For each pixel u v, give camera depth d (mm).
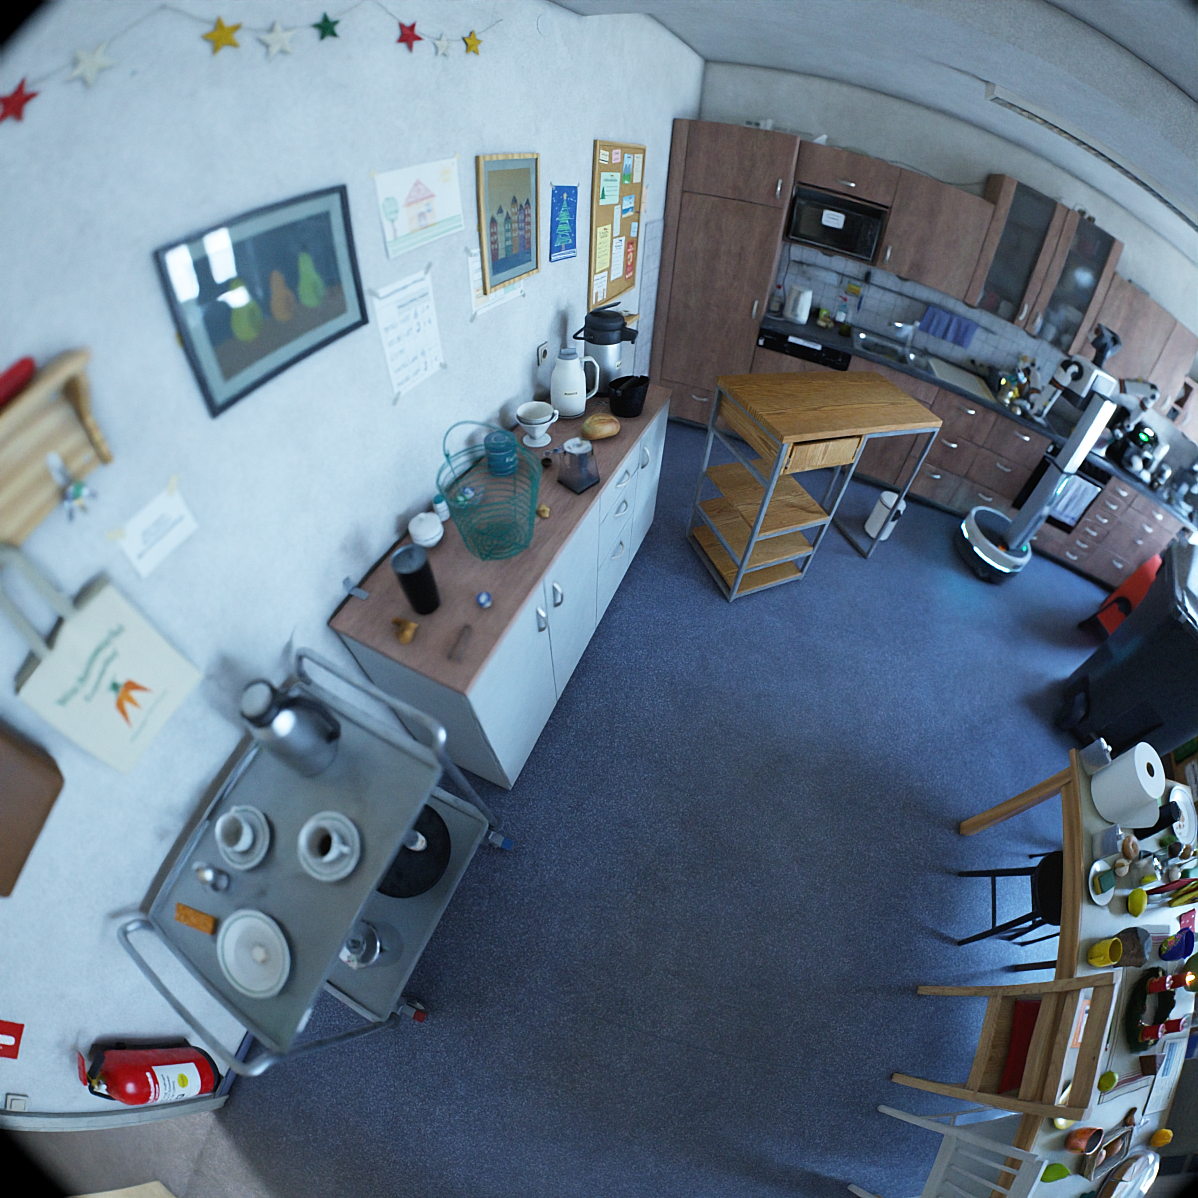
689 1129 920
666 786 1771
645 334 2813
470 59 694
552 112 1078
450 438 1407
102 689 491
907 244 2065
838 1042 1109
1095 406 1658
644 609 2325
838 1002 1214
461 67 693
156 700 616
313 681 1047
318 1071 899
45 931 306
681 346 2934
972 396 2334
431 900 1184
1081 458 1889
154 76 182
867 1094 947
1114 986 466
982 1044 771
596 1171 798
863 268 2523
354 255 770
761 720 1973
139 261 375
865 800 1739
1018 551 2465
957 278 2063
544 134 1112
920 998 1180
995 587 2603
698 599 2385
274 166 498
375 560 1260
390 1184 638
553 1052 1105
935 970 1246
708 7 724
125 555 544
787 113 1939
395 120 657
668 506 2831
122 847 559
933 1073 953
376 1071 957
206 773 805
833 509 2112
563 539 1358
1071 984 605
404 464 1245
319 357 830
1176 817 735
